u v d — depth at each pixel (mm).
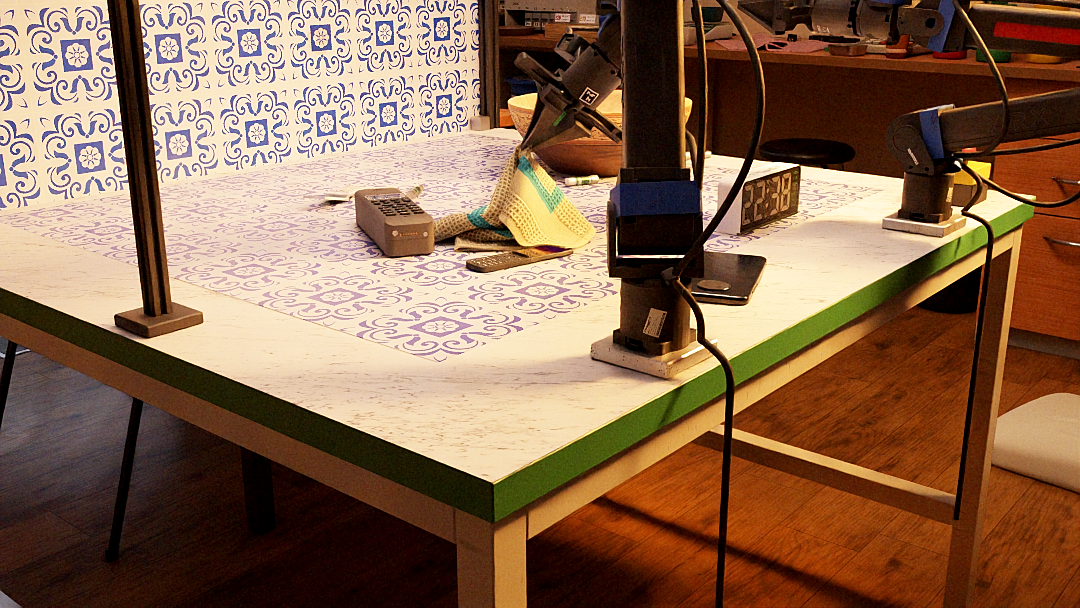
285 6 1818
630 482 2294
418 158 1902
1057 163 2865
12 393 2771
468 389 888
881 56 3145
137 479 2313
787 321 1051
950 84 3582
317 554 2021
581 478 831
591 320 1056
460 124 2192
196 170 1747
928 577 1941
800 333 1061
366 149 1996
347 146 1978
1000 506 2190
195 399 977
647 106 931
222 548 2042
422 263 1251
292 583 1927
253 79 1797
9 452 2441
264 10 1788
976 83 3529
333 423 832
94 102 1595
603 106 1914
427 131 2125
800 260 1262
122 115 983
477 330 1026
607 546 2046
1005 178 2959
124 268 1236
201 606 1860
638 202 912
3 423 2593
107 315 1074
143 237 1009
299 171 1789
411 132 2093
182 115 1709
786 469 1931
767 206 1415
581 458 808
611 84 1265
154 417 2624
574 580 1934
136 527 2118
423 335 1013
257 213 1497
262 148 1837
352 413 842
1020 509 2178
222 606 1860
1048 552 2021
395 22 2009
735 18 889
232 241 1350
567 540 2067
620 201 914
